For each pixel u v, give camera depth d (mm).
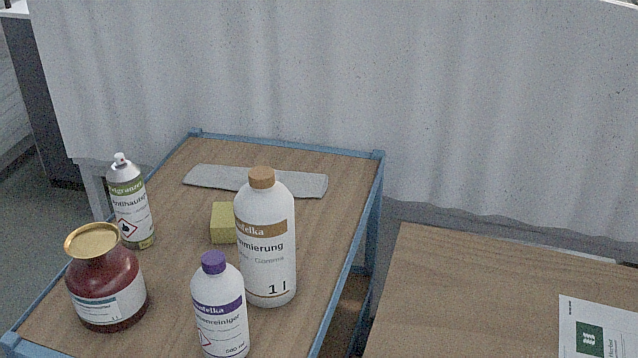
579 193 1079
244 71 1269
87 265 870
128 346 878
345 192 1126
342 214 1070
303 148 1284
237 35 1214
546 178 1089
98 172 1733
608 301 881
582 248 1174
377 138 1249
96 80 1476
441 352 873
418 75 1094
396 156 1250
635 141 931
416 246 1087
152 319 918
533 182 1116
